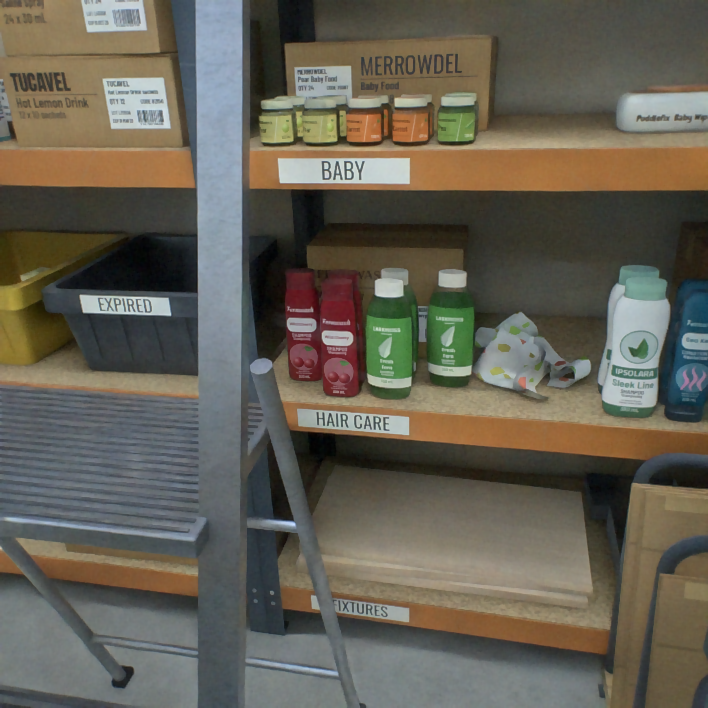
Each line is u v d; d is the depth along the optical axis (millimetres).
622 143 955
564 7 1303
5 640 1457
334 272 1182
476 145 995
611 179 941
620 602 1135
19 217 1736
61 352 1435
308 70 1174
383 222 1544
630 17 1288
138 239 1574
